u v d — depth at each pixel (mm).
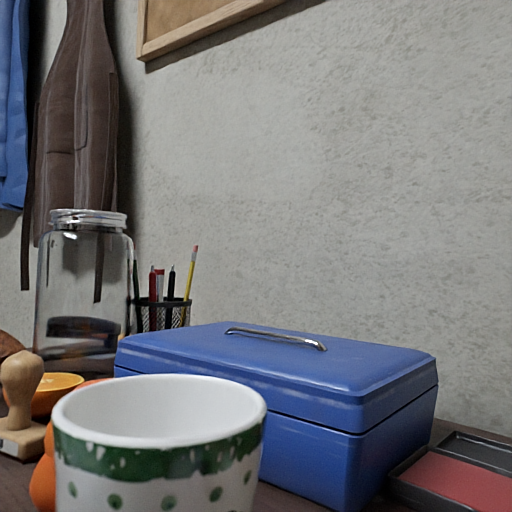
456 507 274
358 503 279
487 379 440
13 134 1065
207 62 738
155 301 584
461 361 456
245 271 655
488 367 440
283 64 633
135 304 589
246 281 653
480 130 458
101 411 216
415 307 490
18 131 1065
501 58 451
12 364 351
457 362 459
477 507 275
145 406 231
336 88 573
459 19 479
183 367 366
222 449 161
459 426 443
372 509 289
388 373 322
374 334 519
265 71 654
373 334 520
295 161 608
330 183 570
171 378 237
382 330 513
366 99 545
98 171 826
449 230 472
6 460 342
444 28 489
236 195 677
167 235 779
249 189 660
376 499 301
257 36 669
